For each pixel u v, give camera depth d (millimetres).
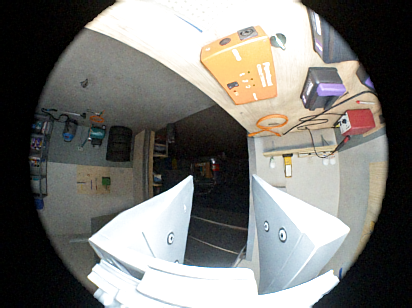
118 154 2206
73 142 1637
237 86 185
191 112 2062
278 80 200
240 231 1294
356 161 349
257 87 186
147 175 2608
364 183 260
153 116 2092
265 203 64
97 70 704
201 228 1469
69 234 1136
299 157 753
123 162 2816
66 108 1015
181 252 64
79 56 413
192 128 2890
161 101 1626
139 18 66
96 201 2019
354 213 307
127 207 2723
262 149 1041
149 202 55
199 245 1086
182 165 10431
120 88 1131
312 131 761
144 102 1579
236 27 98
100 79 848
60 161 1324
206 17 81
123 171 2759
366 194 230
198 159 5609
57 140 1251
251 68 141
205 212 2032
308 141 783
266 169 1002
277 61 149
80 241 1142
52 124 1084
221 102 313
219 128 2929
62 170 1357
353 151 379
